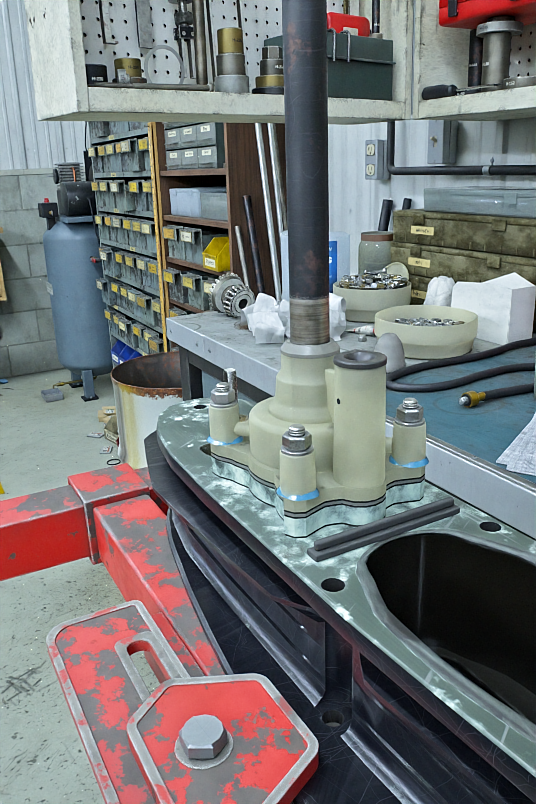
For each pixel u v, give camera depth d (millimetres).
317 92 328
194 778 287
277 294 2045
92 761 308
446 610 357
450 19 1264
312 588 304
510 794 223
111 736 323
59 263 3552
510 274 1176
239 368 1181
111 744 319
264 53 1202
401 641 266
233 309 1411
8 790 1378
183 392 1513
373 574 335
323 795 287
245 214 2050
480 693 237
